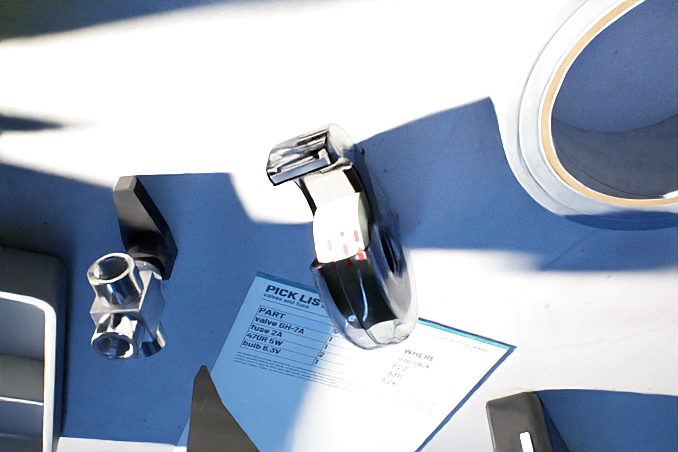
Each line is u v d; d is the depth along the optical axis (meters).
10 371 0.375
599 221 0.254
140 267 0.297
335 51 0.259
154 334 0.292
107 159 0.295
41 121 0.283
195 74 0.267
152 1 0.248
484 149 0.287
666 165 0.259
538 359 0.382
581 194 0.246
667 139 0.269
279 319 0.363
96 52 0.262
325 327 0.367
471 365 0.386
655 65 0.261
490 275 0.338
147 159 0.295
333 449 0.450
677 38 0.254
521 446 0.373
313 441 0.444
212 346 0.381
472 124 0.279
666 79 0.265
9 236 0.327
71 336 0.377
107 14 0.252
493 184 0.300
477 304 0.353
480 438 0.438
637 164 0.263
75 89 0.273
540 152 0.234
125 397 0.415
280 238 0.324
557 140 0.258
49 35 0.258
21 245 0.331
